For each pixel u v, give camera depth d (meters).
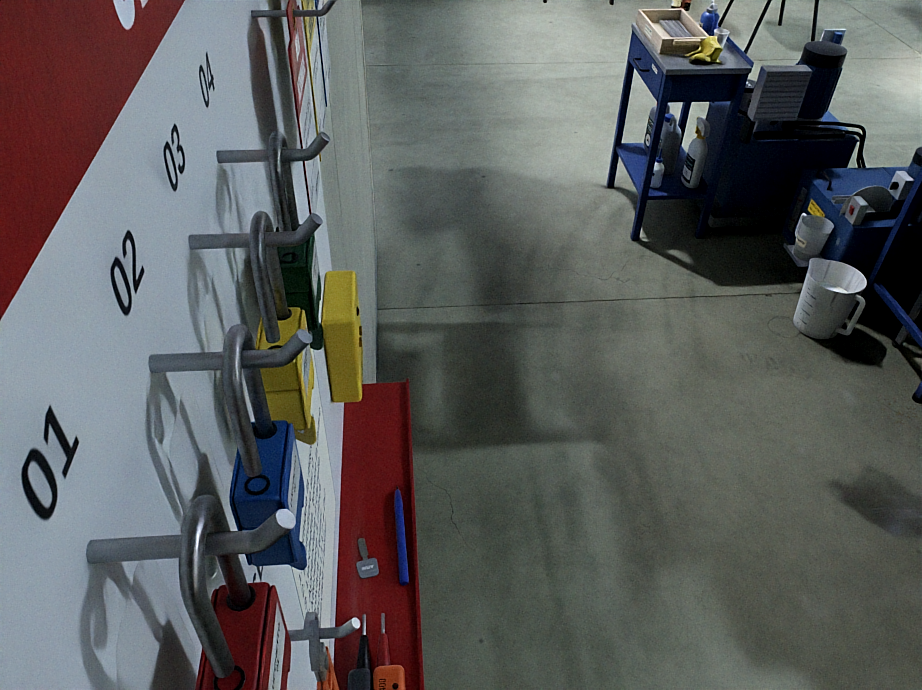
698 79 2.848
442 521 2.177
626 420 2.488
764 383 2.632
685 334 2.821
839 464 2.364
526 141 3.972
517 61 4.798
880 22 5.487
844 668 1.874
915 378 2.665
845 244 2.778
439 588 2.017
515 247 3.231
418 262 3.135
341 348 0.782
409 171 3.708
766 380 2.643
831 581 2.055
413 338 2.775
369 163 2.825
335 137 1.215
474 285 3.024
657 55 2.874
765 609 1.989
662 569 2.073
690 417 2.503
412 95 4.379
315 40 0.576
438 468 2.322
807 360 2.726
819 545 2.140
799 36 5.236
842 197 2.787
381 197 3.519
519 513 2.203
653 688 1.828
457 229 3.327
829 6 5.739
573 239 3.285
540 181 3.659
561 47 4.994
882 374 2.678
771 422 2.493
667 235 3.323
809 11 5.642
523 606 1.982
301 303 0.383
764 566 2.086
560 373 2.650
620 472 2.324
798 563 2.095
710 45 2.834
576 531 2.160
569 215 3.432
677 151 3.204
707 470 2.336
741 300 2.983
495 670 1.853
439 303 2.933
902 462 2.375
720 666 1.872
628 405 2.539
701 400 2.564
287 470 0.276
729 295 3.009
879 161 3.879
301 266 0.368
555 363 2.688
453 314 2.884
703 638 1.926
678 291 3.020
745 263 3.174
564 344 2.766
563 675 1.847
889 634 1.943
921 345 2.544
